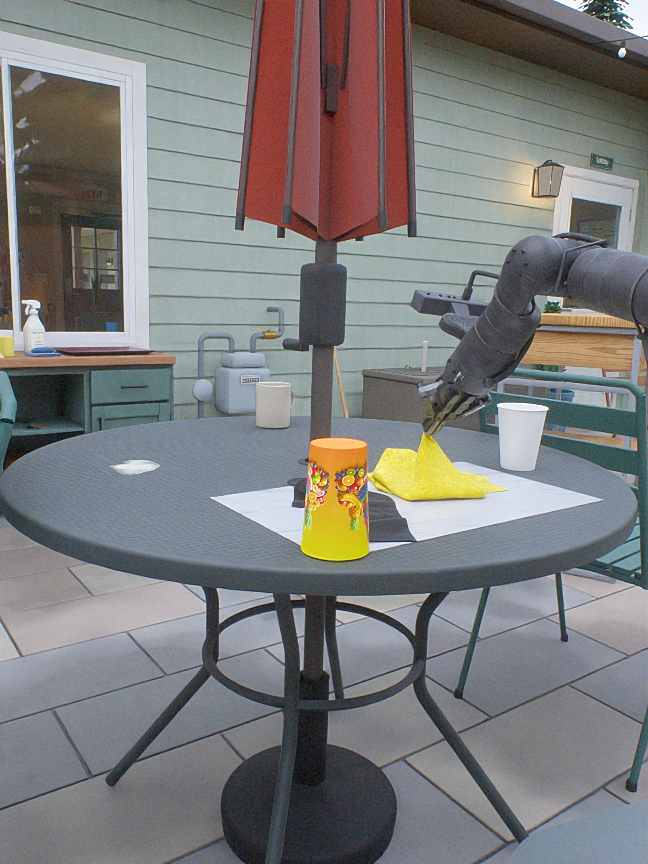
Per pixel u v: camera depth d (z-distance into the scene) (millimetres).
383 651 2107
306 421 1728
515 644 2177
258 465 1254
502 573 821
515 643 2184
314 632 1334
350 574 777
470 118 5014
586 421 1473
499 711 1814
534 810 1460
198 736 1670
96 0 3495
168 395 3566
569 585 2656
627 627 2319
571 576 2746
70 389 3560
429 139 4831
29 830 1362
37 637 2125
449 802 1476
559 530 940
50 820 1389
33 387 3606
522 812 1453
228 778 1455
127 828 1375
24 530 938
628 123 6035
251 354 4076
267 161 1190
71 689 1851
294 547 843
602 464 1484
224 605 2388
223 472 1195
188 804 1445
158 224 3859
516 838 1347
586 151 5784
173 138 3828
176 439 1459
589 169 5844
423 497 1047
